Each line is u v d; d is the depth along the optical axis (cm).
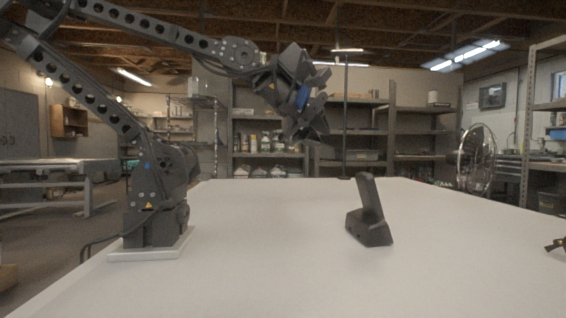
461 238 47.2
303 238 46.3
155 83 644.7
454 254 40.4
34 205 278.9
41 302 27.7
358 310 26.6
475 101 468.4
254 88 42.2
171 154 38.3
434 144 300.6
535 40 363.3
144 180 38.0
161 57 473.7
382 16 341.9
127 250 37.4
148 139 37.1
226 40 39.3
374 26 338.4
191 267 35.2
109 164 342.3
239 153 233.6
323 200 76.5
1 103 297.7
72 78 38.1
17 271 159.3
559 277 33.8
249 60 39.9
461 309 27.0
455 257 39.3
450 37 422.9
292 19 325.8
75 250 206.6
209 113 267.9
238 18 315.8
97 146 534.5
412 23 348.3
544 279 33.2
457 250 41.9
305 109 42.1
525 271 35.2
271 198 78.3
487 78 444.0
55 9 37.9
